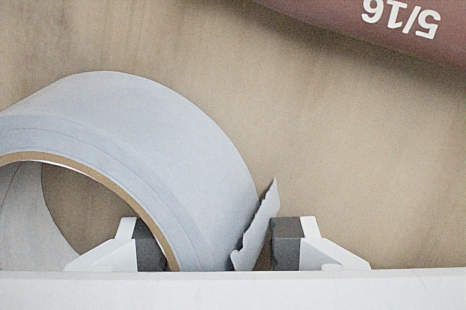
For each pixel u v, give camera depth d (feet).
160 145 0.582
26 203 0.775
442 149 0.603
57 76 0.723
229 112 0.666
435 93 0.582
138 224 0.627
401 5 0.466
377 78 0.595
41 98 0.618
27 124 0.575
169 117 0.625
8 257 0.737
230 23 0.622
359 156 0.637
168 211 0.561
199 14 0.630
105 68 0.696
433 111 0.590
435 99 0.584
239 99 0.656
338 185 0.659
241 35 0.624
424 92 0.585
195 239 0.565
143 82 0.667
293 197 0.685
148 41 0.663
